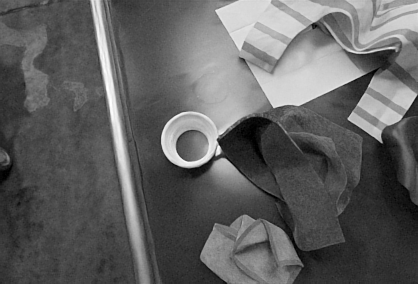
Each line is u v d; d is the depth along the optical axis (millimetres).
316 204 258
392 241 283
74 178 1157
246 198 304
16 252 1080
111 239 1077
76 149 1195
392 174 303
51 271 1053
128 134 328
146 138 330
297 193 267
